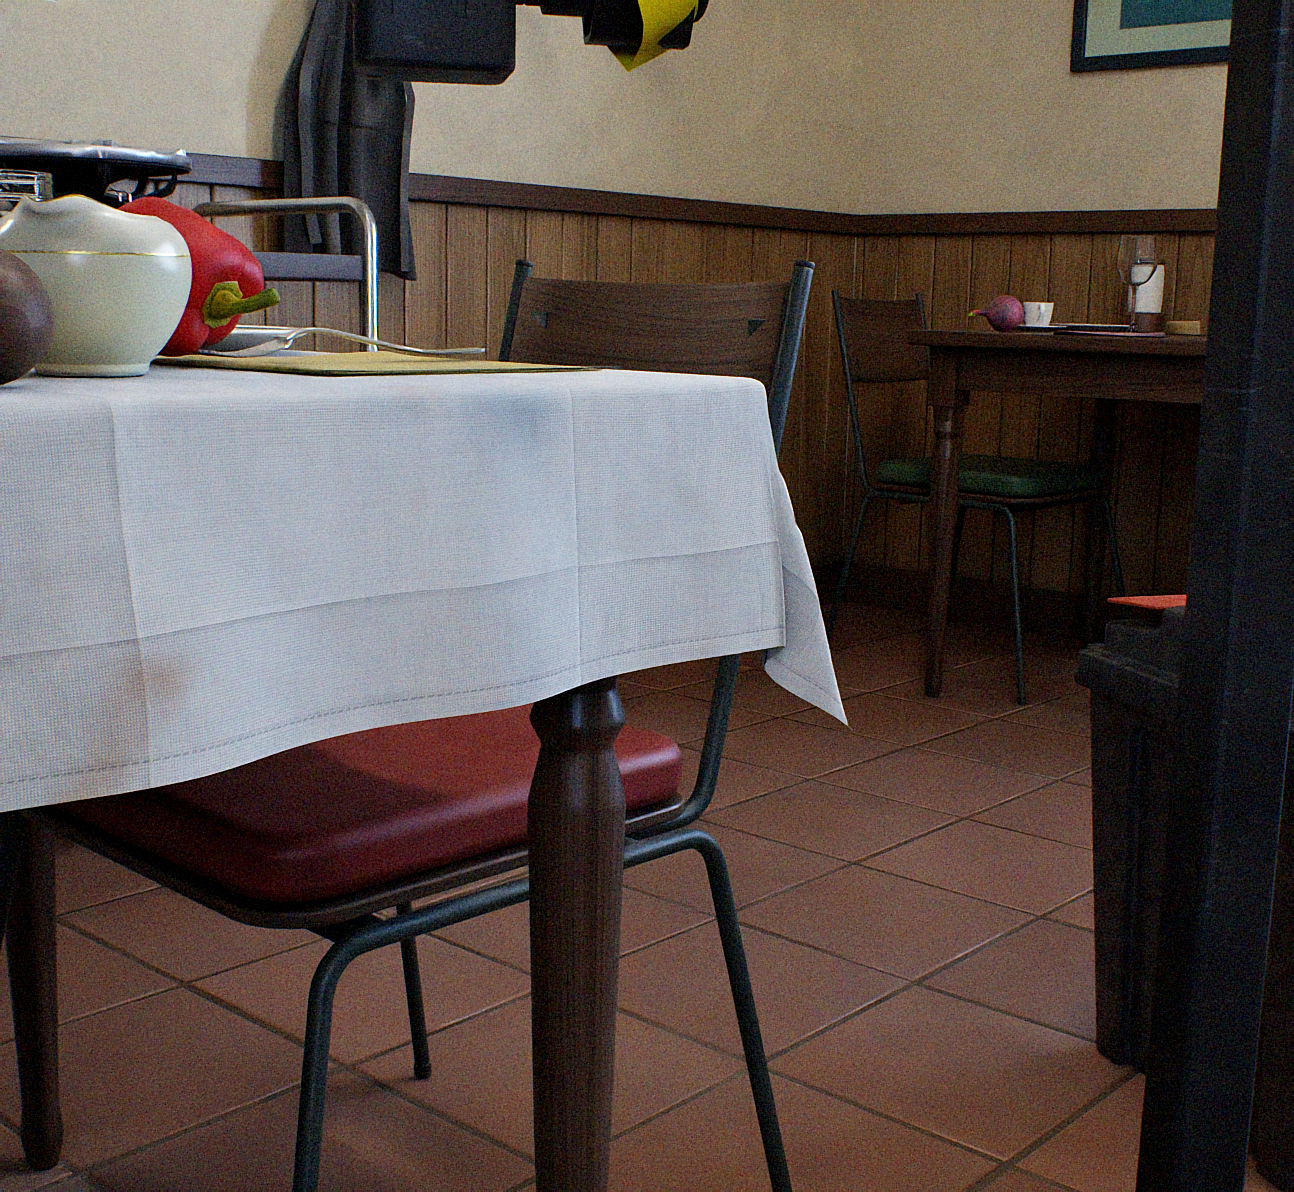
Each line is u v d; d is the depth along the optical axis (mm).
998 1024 1850
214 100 2871
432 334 3311
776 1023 1839
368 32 544
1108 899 1738
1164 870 754
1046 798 2715
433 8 546
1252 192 674
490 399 784
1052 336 3059
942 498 3306
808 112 4106
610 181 3624
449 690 771
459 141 3292
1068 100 3887
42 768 624
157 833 1095
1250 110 674
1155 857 1676
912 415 4280
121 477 642
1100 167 3856
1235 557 696
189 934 2054
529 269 1528
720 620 918
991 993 1935
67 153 2233
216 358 966
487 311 3414
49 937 1452
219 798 1094
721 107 3862
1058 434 4013
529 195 3425
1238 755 713
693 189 3829
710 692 3403
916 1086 1698
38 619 619
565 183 3524
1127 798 1693
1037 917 2183
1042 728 3174
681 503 892
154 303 770
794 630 962
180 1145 1543
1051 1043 1804
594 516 843
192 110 2842
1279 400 686
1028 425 4063
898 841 2479
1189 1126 744
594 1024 981
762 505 936
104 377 784
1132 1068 1749
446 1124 1596
